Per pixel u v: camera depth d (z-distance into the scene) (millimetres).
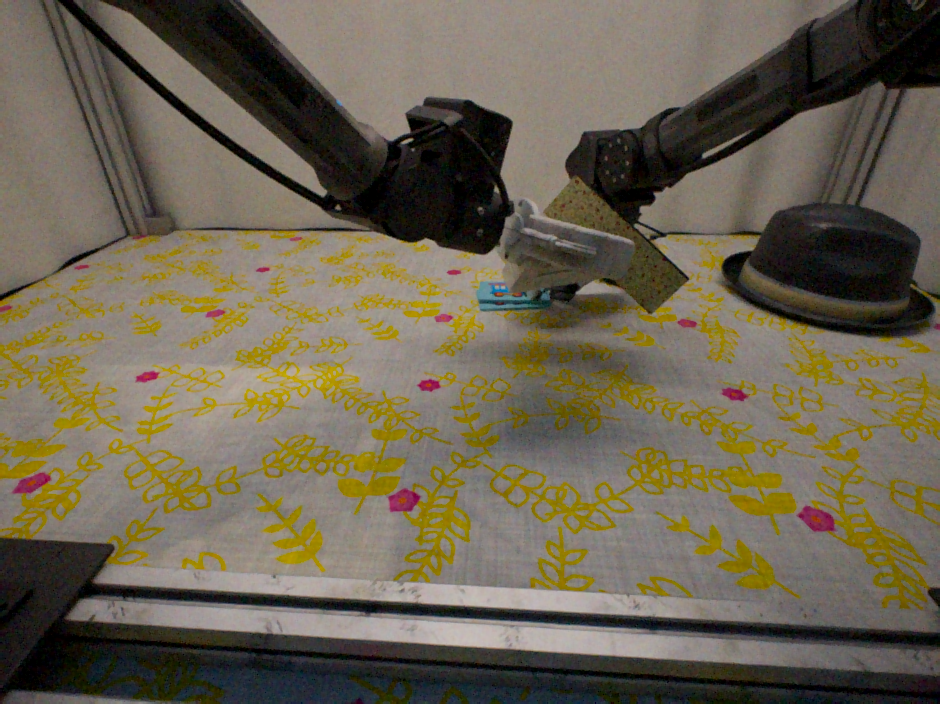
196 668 310
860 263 655
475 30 865
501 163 427
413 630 288
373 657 298
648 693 290
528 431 497
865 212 708
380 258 914
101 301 772
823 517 402
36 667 311
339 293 785
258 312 732
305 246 975
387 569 367
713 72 871
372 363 609
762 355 613
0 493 436
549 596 305
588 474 446
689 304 736
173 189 1037
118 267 893
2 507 422
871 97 827
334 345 647
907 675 264
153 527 403
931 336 647
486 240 444
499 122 405
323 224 1072
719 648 277
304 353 631
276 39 278
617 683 287
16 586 303
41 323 711
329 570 367
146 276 856
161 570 323
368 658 298
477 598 304
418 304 747
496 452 472
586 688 292
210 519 409
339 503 422
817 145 912
